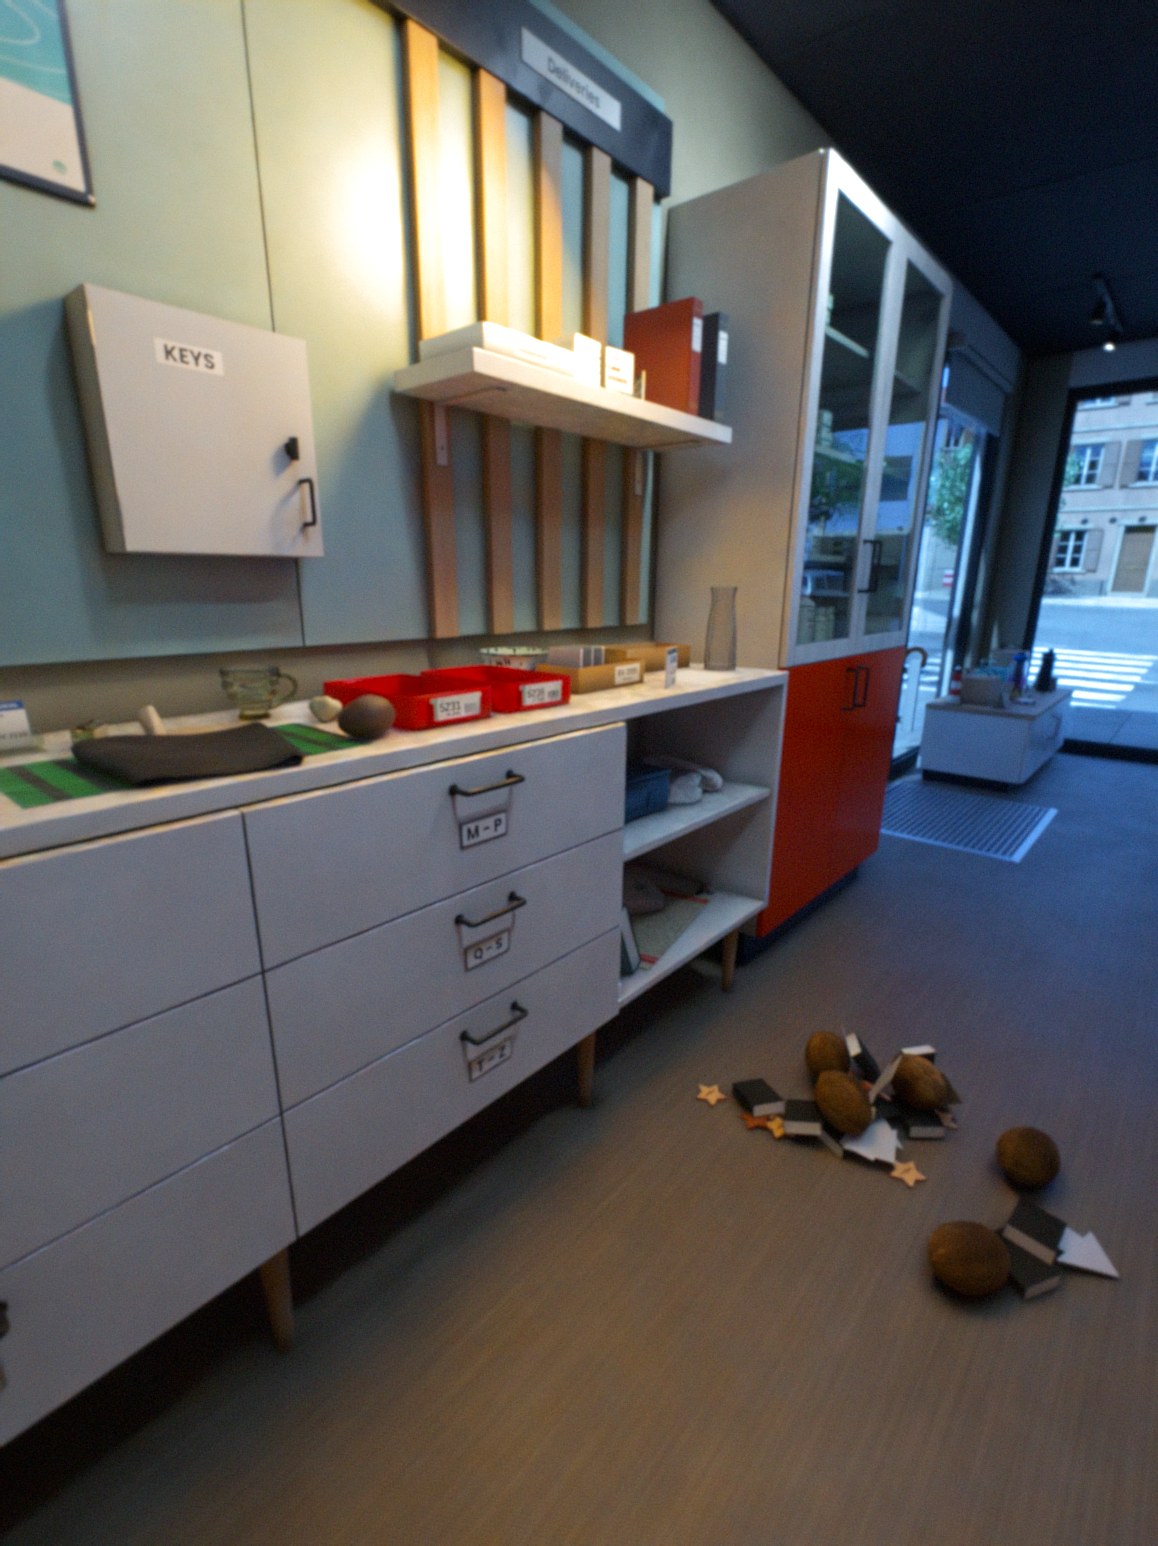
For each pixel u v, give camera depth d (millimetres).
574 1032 1360
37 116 890
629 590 1922
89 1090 728
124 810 720
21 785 775
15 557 961
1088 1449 968
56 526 988
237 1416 999
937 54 1967
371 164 1217
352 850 910
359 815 908
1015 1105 1604
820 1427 991
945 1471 943
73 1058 711
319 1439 973
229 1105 849
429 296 1318
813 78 2064
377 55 1191
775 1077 1690
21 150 885
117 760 798
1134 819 3556
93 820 701
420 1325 1123
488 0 1290
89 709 1078
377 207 1239
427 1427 988
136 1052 756
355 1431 983
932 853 3092
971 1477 937
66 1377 766
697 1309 1150
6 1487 920
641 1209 1333
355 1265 1220
